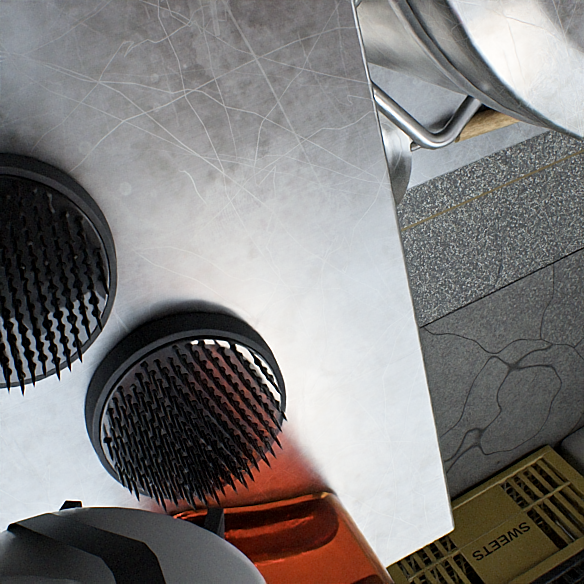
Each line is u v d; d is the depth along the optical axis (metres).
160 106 0.230
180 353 0.255
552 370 1.666
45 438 0.263
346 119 0.257
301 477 0.321
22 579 0.105
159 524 0.150
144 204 0.241
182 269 0.257
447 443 1.627
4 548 0.141
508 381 1.621
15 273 0.220
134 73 0.222
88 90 0.219
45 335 0.232
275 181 0.256
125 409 0.254
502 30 0.301
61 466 0.271
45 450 0.265
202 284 0.262
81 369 0.258
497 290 1.492
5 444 0.258
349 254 0.281
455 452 1.651
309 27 0.238
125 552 0.112
